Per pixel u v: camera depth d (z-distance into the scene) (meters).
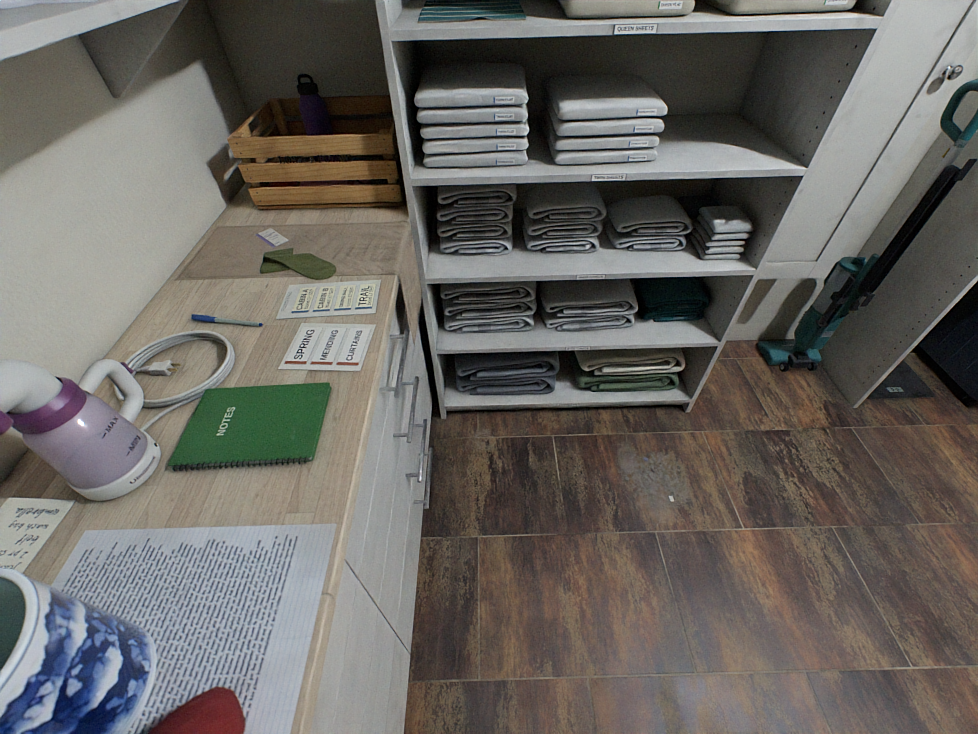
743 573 1.391
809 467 1.643
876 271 1.535
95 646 0.410
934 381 1.919
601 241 1.443
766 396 1.878
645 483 1.610
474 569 1.413
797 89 1.129
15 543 0.582
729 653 1.245
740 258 1.362
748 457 1.677
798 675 1.207
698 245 1.385
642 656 1.244
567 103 1.052
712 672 1.215
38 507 0.617
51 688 0.365
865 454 1.677
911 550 1.430
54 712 0.371
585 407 1.855
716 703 1.168
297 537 0.582
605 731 1.133
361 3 1.179
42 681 0.358
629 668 1.225
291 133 1.352
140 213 0.925
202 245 1.089
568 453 1.703
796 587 1.360
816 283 1.883
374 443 0.858
